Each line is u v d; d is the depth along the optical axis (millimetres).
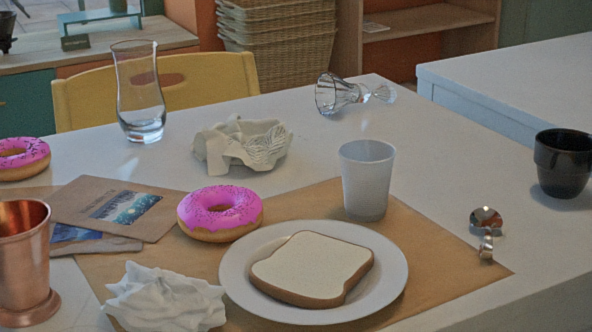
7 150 1058
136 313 688
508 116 1245
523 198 929
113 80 1405
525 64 1438
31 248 686
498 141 1096
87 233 875
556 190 911
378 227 872
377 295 718
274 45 2593
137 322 683
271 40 2584
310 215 904
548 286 753
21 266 689
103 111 1405
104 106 1404
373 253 777
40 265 705
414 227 870
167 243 853
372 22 2904
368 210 875
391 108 1236
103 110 1405
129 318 687
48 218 696
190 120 1211
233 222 835
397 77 3288
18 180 1020
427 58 3326
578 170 884
